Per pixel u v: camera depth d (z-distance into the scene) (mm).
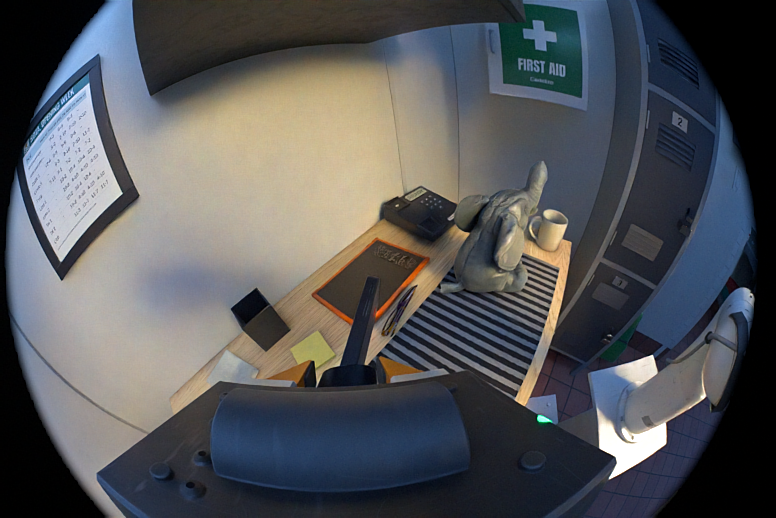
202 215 353
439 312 473
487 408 56
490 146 915
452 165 1040
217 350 460
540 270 501
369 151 624
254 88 323
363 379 132
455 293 503
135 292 269
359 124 556
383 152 667
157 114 205
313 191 539
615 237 437
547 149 731
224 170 356
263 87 335
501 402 57
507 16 194
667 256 296
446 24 293
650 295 384
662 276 328
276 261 530
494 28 458
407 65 577
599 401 217
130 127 172
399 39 502
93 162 129
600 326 600
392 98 597
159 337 327
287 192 486
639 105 200
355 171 615
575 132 596
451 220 672
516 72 535
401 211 701
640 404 139
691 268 332
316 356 427
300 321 509
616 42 199
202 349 425
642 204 324
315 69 393
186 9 54
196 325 401
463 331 429
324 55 387
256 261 486
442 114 823
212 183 347
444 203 728
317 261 634
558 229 485
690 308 355
